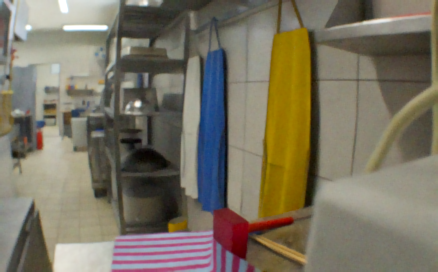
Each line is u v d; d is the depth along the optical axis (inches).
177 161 85.48
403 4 21.35
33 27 234.57
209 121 59.34
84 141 214.95
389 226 2.93
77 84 287.99
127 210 81.26
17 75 190.93
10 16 72.82
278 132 38.99
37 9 182.66
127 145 89.14
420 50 19.02
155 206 81.82
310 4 33.46
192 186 68.34
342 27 20.30
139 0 70.29
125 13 71.89
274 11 40.50
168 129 93.03
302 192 35.43
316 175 34.74
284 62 37.48
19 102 195.09
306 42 33.70
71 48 278.43
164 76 96.02
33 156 185.77
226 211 15.87
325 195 4.02
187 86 71.56
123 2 63.56
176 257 17.59
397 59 23.18
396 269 2.72
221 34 56.71
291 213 25.50
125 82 188.46
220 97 55.08
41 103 386.09
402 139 23.37
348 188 3.84
